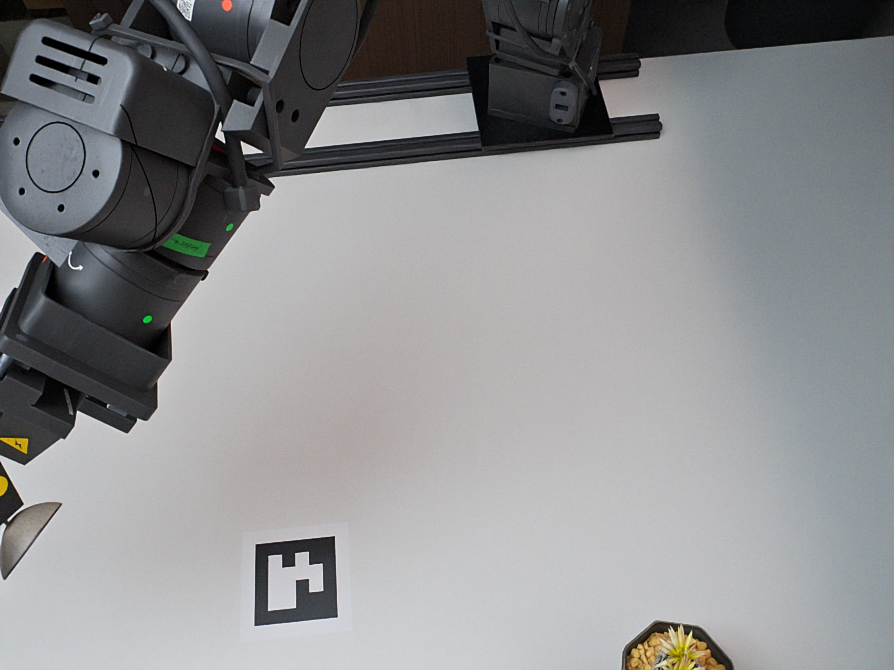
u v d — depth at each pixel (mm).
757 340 754
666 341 756
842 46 953
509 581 649
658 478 689
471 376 743
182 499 691
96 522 682
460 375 744
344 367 752
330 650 625
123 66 283
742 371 738
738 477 687
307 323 777
